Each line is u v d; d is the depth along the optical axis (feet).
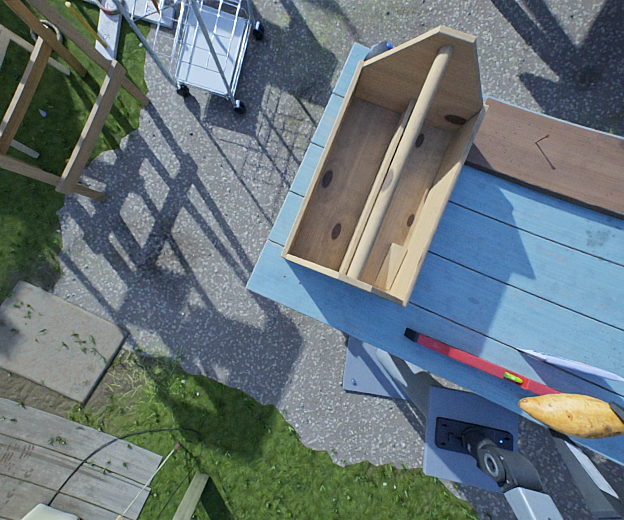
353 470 4.453
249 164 4.667
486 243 2.110
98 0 4.666
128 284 4.581
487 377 2.068
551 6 4.761
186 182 4.654
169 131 4.690
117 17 4.704
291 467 4.457
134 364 4.525
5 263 4.598
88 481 4.447
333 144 2.021
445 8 4.769
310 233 2.085
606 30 4.741
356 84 1.900
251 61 4.740
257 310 4.561
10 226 4.623
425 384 2.992
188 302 4.568
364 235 1.483
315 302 2.092
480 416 2.403
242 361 4.526
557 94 4.706
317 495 4.441
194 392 4.453
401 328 2.083
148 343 4.540
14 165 3.534
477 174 2.132
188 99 4.713
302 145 4.680
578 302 2.091
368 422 4.485
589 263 2.103
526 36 4.745
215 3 4.778
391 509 4.434
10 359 4.517
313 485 4.447
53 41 4.101
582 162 2.068
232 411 4.491
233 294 4.573
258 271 2.102
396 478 4.449
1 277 4.589
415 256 1.853
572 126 2.079
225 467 4.459
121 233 4.617
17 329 4.536
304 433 4.478
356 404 4.496
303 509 4.433
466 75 1.633
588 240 2.110
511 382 2.067
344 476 4.452
